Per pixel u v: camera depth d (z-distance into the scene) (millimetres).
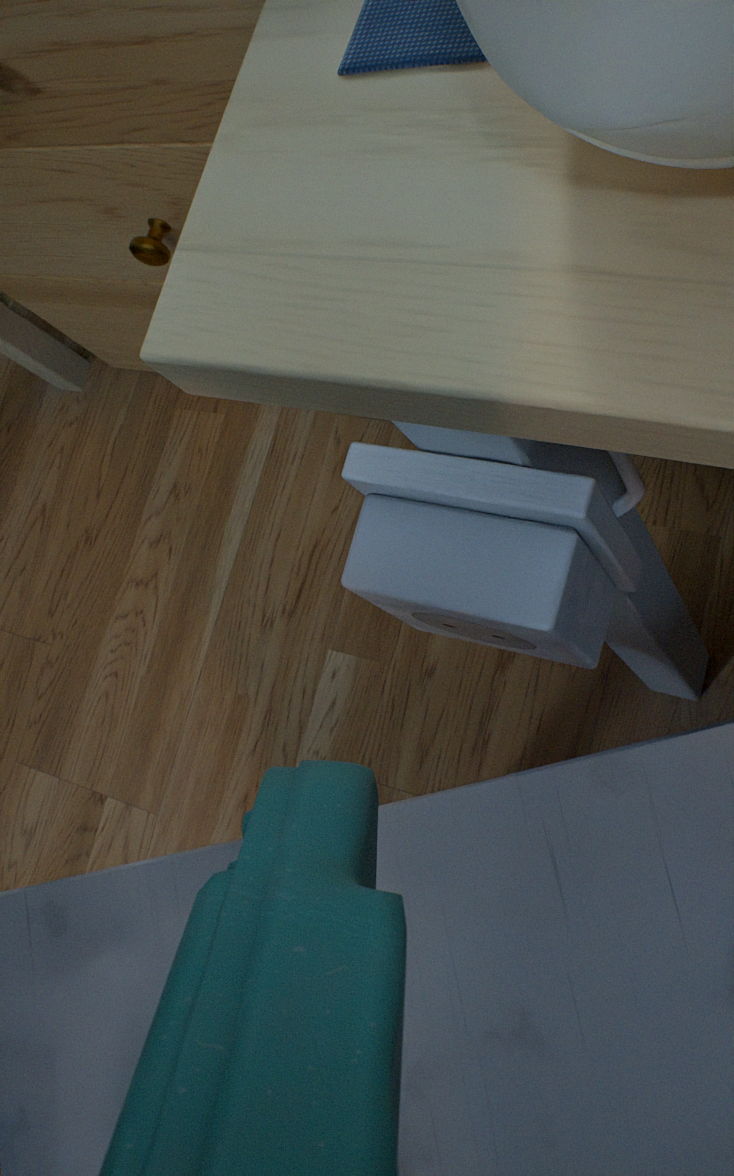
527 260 225
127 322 1002
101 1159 374
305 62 265
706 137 174
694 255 210
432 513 379
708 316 206
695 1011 308
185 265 264
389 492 385
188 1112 59
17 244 872
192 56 535
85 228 801
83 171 703
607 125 176
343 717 1029
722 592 912
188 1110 59
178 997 69
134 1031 381
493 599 362
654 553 587
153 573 1161
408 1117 334
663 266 212
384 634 1032
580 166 225
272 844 87
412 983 344
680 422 204
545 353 218
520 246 226
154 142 643
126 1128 58
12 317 1144
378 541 385
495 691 974
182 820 1074
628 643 687
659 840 324
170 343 260
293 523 1104
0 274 964
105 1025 386
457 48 244
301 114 261
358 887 81
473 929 340
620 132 180
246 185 262
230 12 489
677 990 311
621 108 169
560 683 951
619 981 319
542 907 333
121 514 1199
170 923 385
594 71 165
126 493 1204
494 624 372
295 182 256
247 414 1161
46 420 1282
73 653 1181
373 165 248
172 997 69
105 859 1101
